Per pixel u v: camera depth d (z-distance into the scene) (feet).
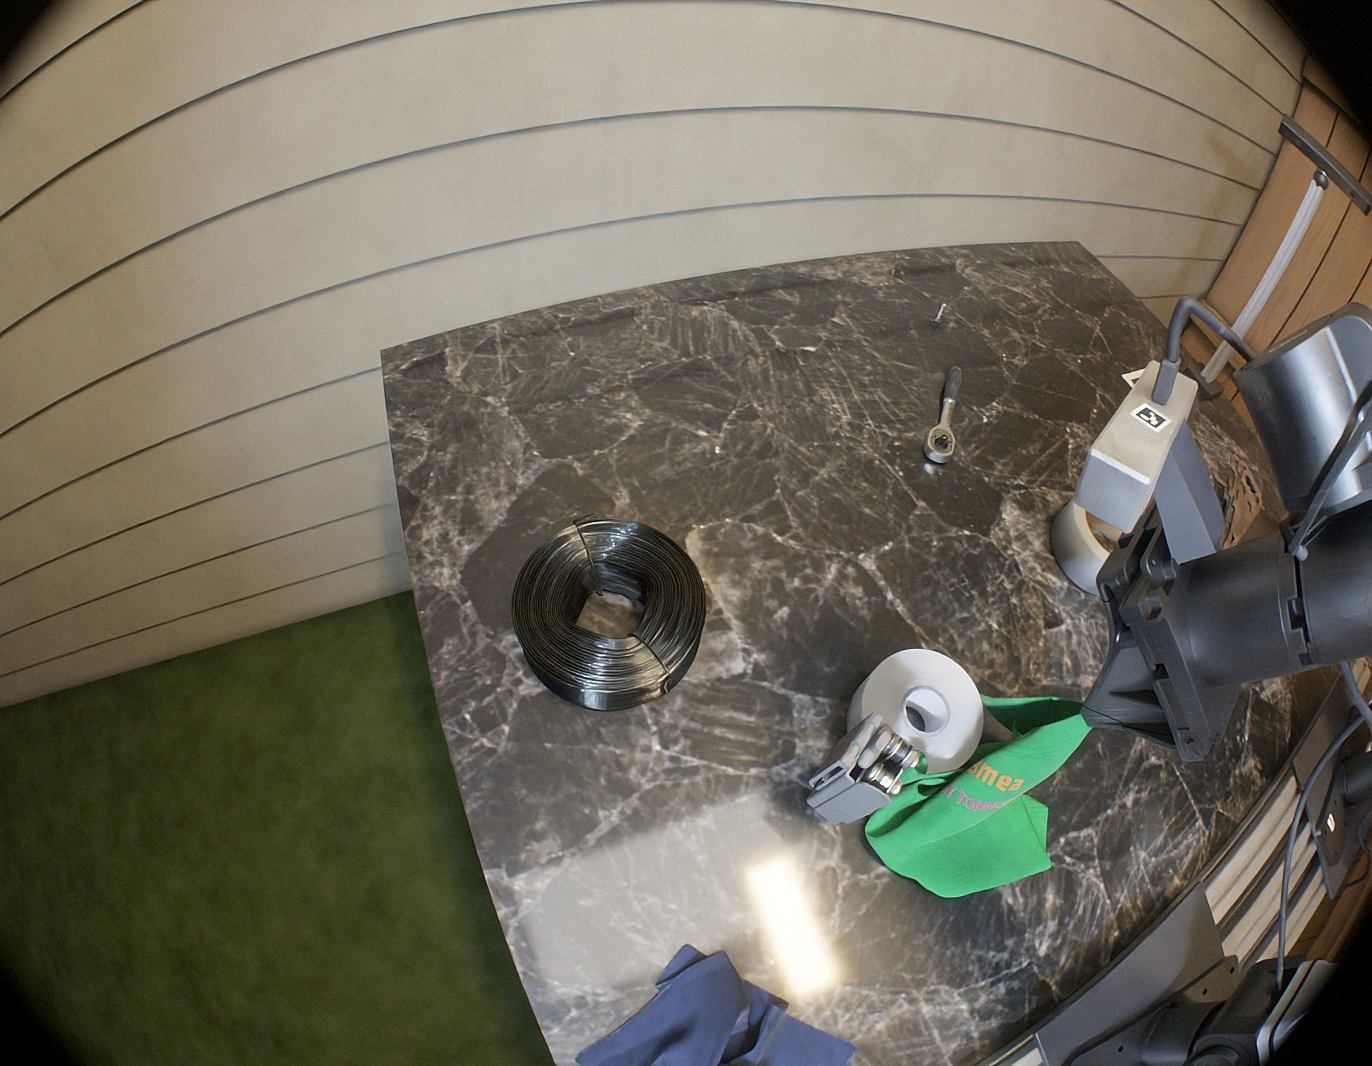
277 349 2.439
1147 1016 0.849
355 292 2.404
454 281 2.562
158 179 1.574
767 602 1.658
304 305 2.341
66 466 2.255
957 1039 1.033
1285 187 3.275
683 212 2.687
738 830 1.336
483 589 1.642
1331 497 0.395
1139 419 0.612
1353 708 1.237
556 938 1.183
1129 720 0.841
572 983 1.128
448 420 1.959
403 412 1.974
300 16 1.377
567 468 1.870
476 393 2.027
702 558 1.723
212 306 2.111
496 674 1.517
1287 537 0.485
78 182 1.366
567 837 1.312
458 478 1.836
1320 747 1.208
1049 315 2.492
